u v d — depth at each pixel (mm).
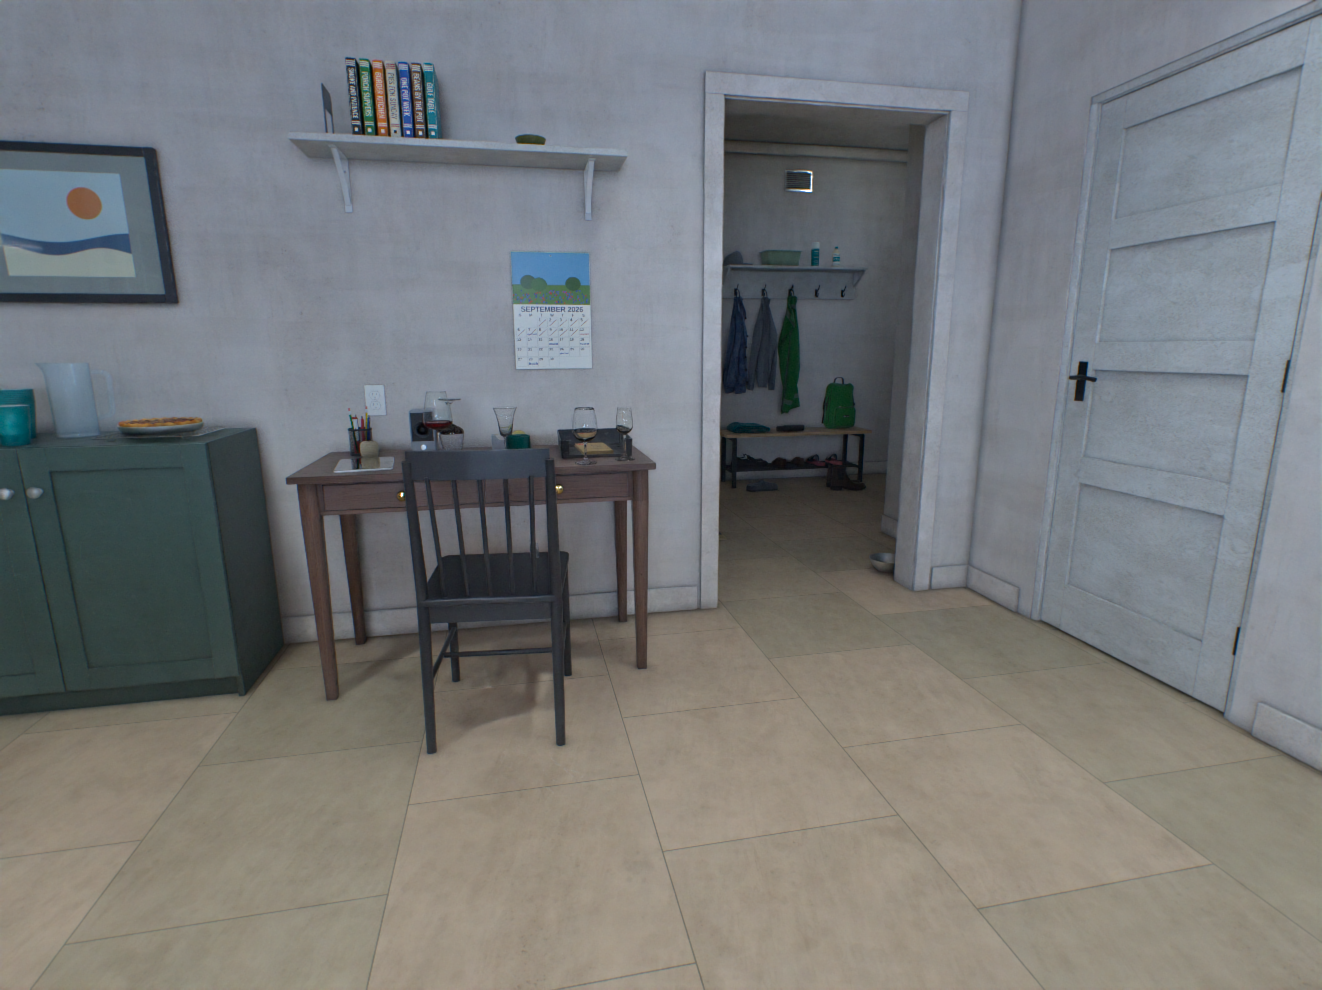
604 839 1621
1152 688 2322
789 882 1487
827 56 2686
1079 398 2634
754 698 2270
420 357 2607
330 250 2470
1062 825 1660
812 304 5876
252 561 2428
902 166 5789
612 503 2882
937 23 2747
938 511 3216
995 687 2335
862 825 1664
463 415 2684
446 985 1250
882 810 1717
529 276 2623
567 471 2244
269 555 2595
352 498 2159
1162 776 1847
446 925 1381
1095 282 2542
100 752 1984
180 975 1273
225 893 1465
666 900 1441
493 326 2638
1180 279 2235
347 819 1695
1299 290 1889
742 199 5572
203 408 2491
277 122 2356
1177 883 1479
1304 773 1856
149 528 2129
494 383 2683
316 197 2427
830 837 1623
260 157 2367
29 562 2073
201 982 1259
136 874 1520
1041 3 2700
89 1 2184
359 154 2367
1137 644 2443
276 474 2588
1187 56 2146
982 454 3171
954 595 3204
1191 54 2134
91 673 2174
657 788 1808
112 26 2209
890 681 2381
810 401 6056
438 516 2744
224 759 1947
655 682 2383
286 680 2412
